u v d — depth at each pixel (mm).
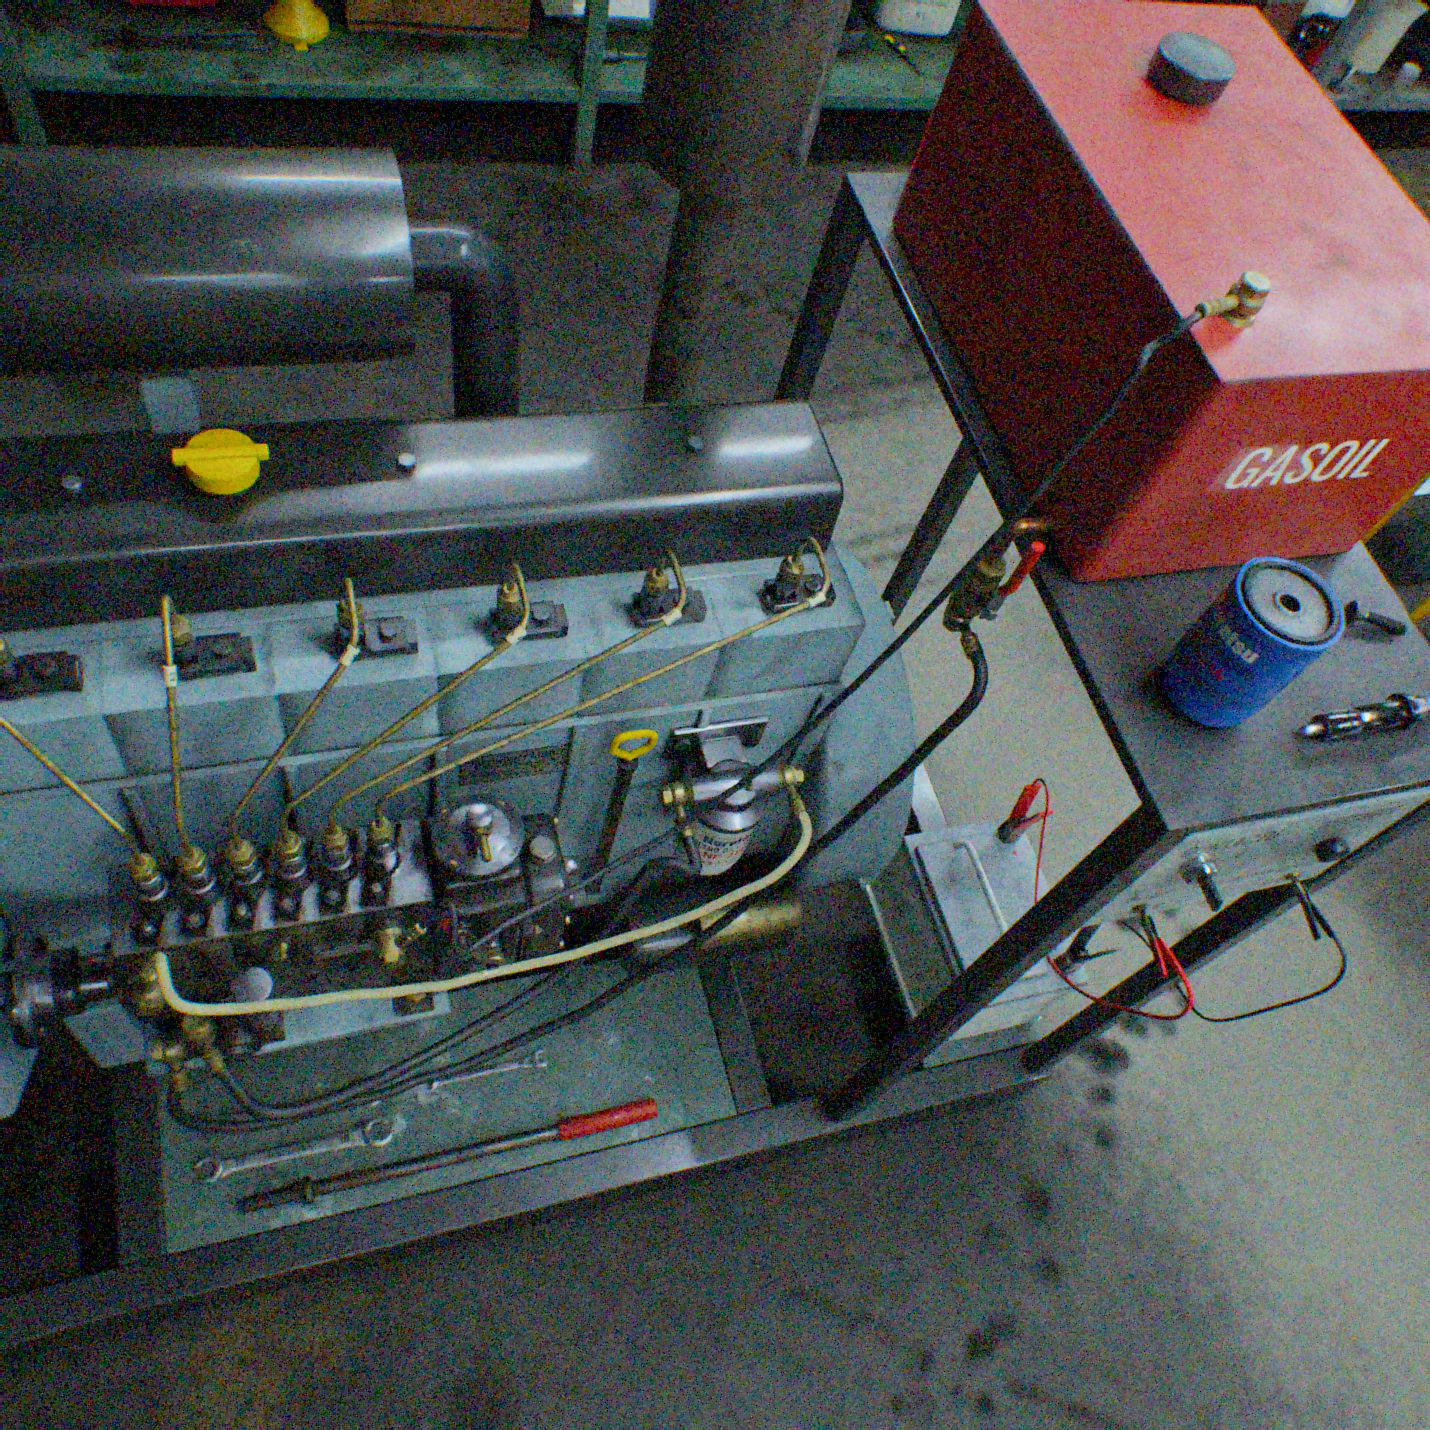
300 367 2255
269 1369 1438
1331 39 3236
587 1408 1482
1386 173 980
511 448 1065
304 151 974
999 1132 1763
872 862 1441
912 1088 1647
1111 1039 1874
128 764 1015
